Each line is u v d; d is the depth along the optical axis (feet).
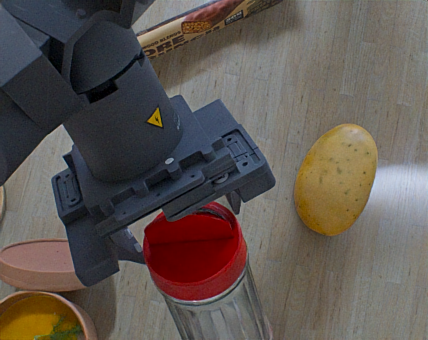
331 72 2.481
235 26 2.513
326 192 2.223
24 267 2.113
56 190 1.595
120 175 1.413
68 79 1.227
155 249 1.725
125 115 1.357
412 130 2.443
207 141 1.413
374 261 2.366
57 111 1.184
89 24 1.195
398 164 2.423
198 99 2.467
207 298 1.714
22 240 2.385
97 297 2.351
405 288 2.350
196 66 2.488
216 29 2.460
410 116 2.452
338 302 2.343
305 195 2.243
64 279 2.084
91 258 1.402
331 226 2.240
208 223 1.671
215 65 2.488
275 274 2.361
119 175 1.413
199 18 2.328
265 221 2.392
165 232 1.698
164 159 1.420
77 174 1.497
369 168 2.260
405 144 2.435
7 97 1.110
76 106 1.213
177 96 1.592
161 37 2.323
